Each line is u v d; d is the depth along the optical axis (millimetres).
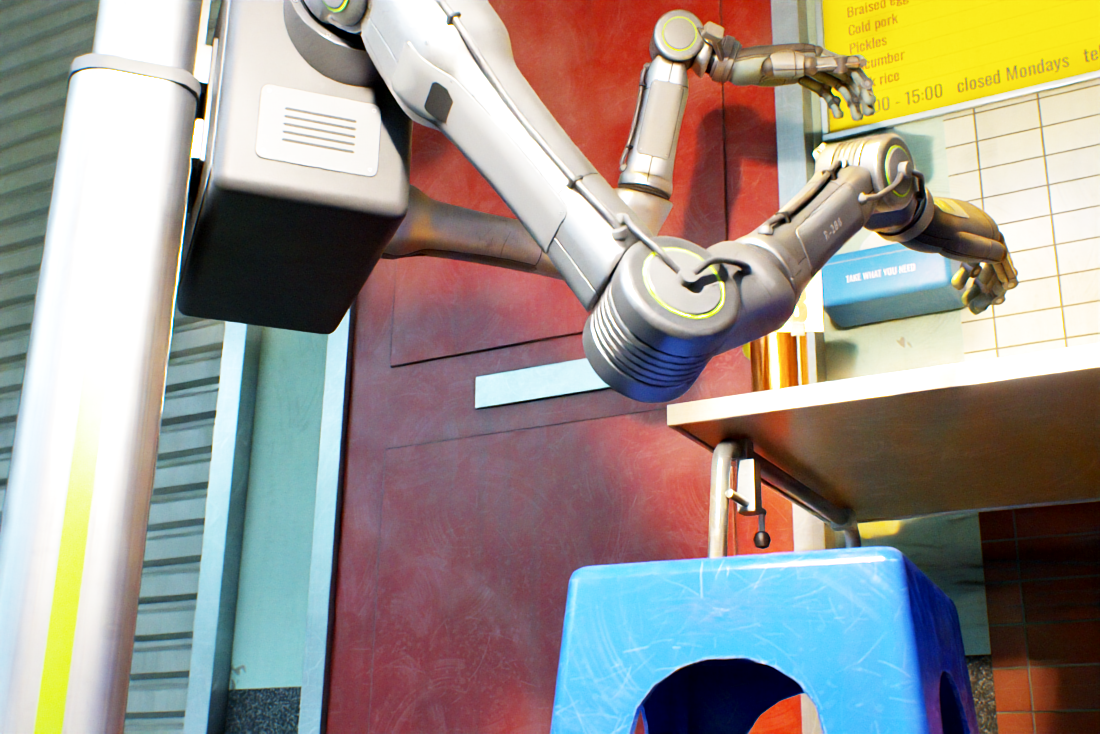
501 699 2237
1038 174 2091
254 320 1522
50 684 1086
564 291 2421
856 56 1837
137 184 1240
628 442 2263
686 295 1040
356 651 2420
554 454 2329
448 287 2558
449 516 2399
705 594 1036
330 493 2539
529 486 2335
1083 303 1998
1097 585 1873
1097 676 1838
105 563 1130
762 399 1498
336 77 1270
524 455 2359
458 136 1152
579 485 2286
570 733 1038
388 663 2370
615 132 2471
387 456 2509
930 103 2213
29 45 3550
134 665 2691
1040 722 1857
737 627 1016
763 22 2388
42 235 3260
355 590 2461
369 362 2608
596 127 2496
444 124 1158
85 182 1224
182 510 2753
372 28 1183
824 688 971
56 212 1222
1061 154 2082
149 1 1317
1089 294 1997
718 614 1026
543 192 1097
